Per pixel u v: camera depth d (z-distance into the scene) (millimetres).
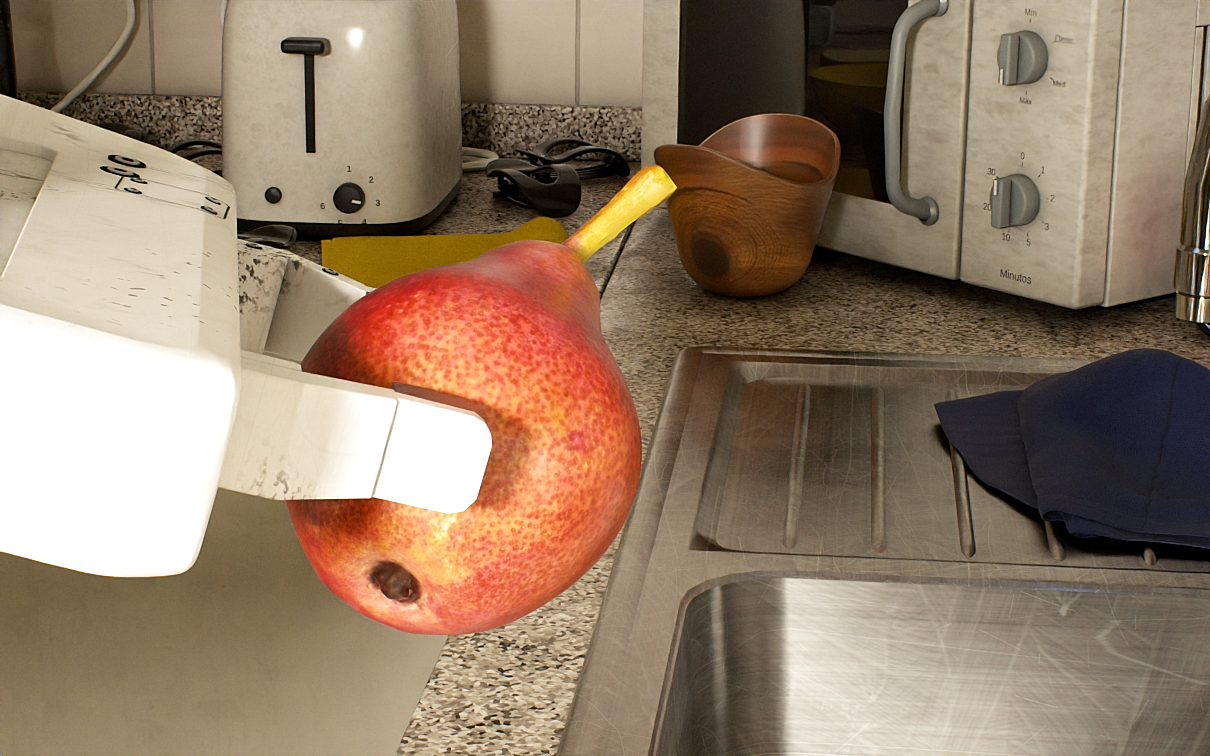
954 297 1775
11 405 363
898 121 1724
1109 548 1264
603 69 2280
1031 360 1592
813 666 1215
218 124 2314
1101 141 1657
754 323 1696
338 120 1905
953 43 1726
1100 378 1399
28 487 366
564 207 2035
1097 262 1681
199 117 2315
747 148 1820
